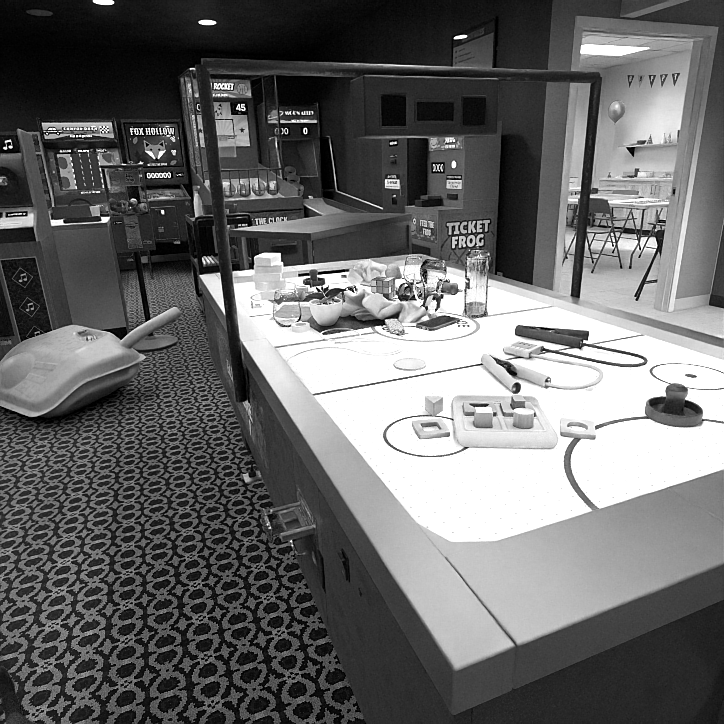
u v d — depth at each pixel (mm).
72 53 6909
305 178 7789
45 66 6847
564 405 1106
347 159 6989
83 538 1965
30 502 2193
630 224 9190
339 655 968
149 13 5510
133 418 2915
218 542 1920
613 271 6268
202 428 2775
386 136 1420
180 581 1743
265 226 3353
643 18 3654
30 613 1635
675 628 636
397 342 1534
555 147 3698
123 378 3067
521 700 565
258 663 1444
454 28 4385
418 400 1152
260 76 7027
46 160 7000
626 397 1133
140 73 7242
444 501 805
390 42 5429
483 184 3942
